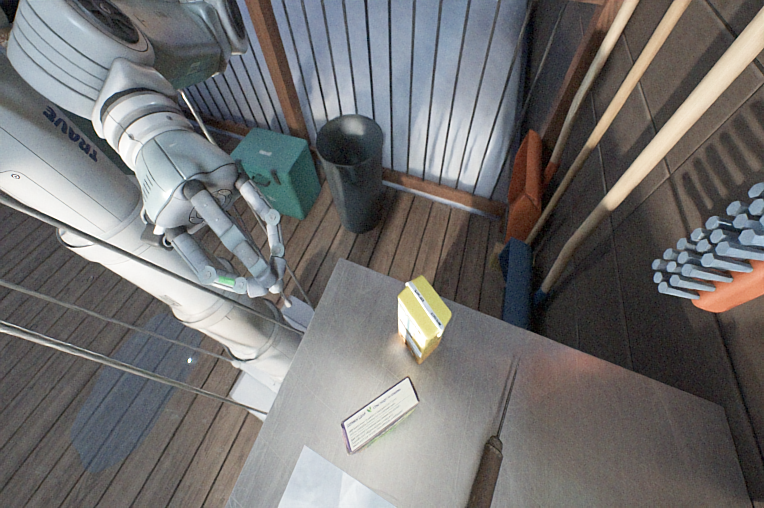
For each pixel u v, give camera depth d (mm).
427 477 285
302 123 1624
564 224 885
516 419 312
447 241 1557
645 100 615
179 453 1048
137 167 192
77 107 199
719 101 424
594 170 769
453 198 1563
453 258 1499
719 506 273
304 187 1546
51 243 1545
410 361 344
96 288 1403
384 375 335
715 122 423
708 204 401
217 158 210
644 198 541
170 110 208
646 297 475
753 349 306
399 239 1570
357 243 1548
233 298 561
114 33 191
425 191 1607
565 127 861
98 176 324
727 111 407
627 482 283
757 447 284
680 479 284
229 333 602
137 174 195
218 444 1063
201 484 1001
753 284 270
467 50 1859
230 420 1104
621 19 641
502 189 1562
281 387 328
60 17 170
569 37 1337
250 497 276
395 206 1691
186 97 342
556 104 1015
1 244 1541
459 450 297
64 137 292
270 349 732
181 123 212
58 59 180
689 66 504
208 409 1124
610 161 698
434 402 320
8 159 261
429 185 1560
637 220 544
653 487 281
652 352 437
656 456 294
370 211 1457
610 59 835
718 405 319
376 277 404
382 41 1927
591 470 288
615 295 557
